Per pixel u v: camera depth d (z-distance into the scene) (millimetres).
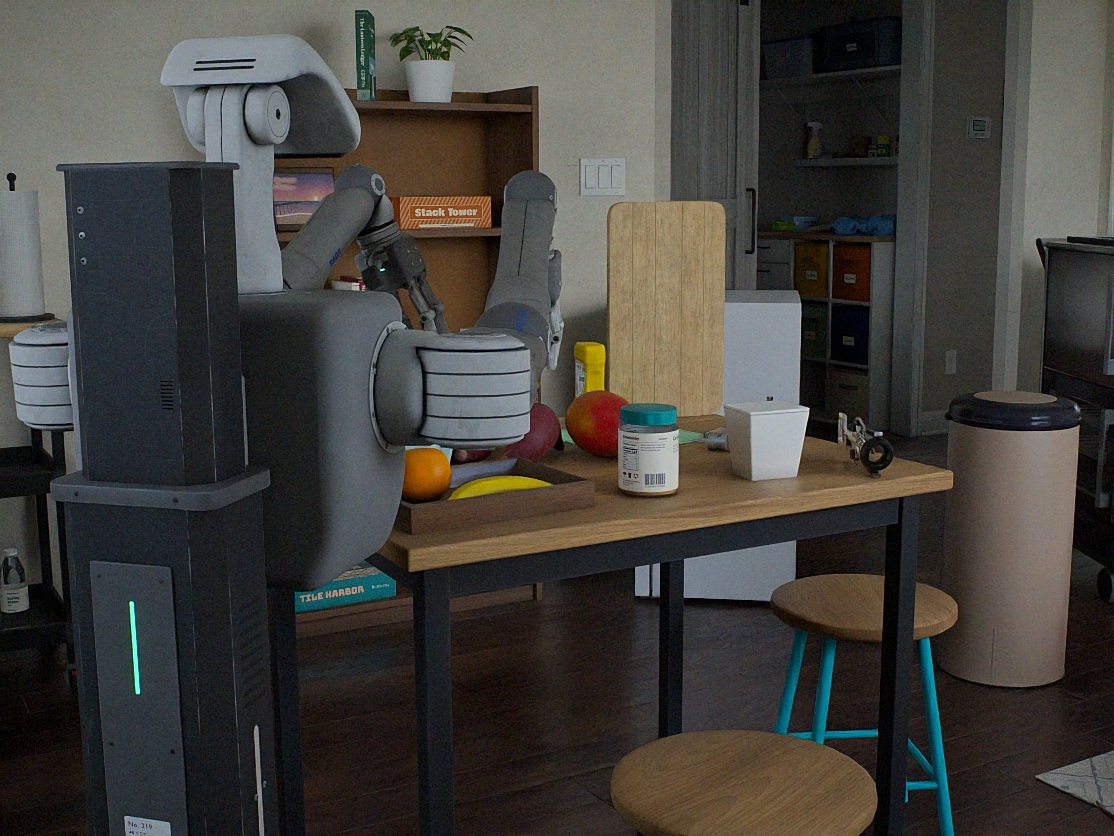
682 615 2516
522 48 3903
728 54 5488
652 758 1674
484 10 3828
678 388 2380
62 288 3376
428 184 3797
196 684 1129
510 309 1567
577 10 3972
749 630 3574
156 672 1135
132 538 1122
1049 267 4098
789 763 1660
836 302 6525
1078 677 3200
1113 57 4900
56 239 3352
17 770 2712
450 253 3861
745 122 5555
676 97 5394
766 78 7252
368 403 1236
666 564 2492
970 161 6295
